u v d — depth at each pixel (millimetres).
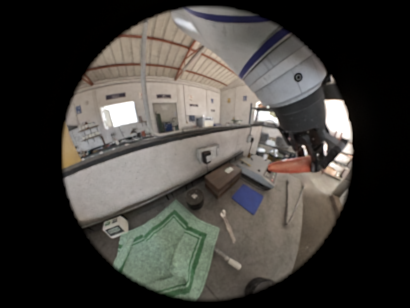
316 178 1160
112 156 184
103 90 1034
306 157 101
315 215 522
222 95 3963
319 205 608
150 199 337
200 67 2058
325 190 768
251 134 937
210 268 128
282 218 237
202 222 277
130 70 1208
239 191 424
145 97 219
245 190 426
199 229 250
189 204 313
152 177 316
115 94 1349
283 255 108
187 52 1294
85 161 124
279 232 190
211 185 392
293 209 254
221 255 159
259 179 438
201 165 508
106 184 180
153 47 886
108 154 175
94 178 143
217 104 4211
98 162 150
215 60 1762
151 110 2340
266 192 394
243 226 253
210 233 238
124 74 1213
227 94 3696
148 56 1083
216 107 4247
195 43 1091
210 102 3860
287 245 132
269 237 187
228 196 404
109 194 191
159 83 2111
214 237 220
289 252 107
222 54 56
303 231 446
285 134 131
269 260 113
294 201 291
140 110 2094
